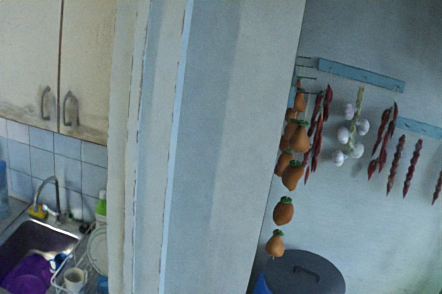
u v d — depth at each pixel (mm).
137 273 751
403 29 1216
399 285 1563
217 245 746
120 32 590
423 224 1445
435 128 1293
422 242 1473
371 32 1244
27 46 1143
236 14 596
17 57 1163
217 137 671
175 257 775
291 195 1501
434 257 1487
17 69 1178
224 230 732
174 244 764
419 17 1189
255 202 700
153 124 633
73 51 1122
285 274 1352
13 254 1539
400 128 1335
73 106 1185
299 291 1277
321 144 1412
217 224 730
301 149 752
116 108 636
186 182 711
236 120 655
